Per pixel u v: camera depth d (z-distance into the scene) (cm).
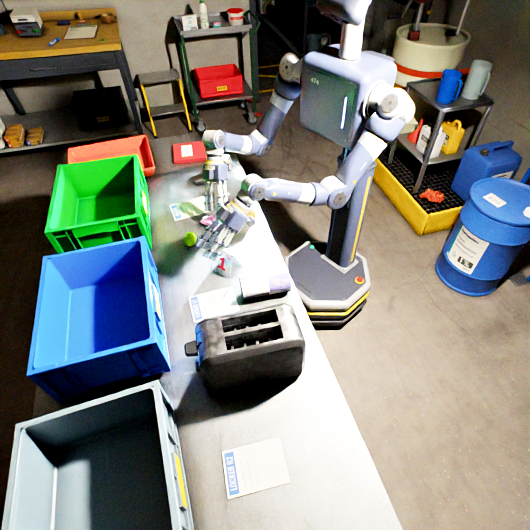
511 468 165.3
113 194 155.7
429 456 168.5
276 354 91.1
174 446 87.2
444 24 271.1
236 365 90.1
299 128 367.6
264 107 397.7
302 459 89.2
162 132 362.5
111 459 87.8
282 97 143.1
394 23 349.3
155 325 97.9
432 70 252.9
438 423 178.3
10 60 258.5
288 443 91.6
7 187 303.1
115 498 82.5
